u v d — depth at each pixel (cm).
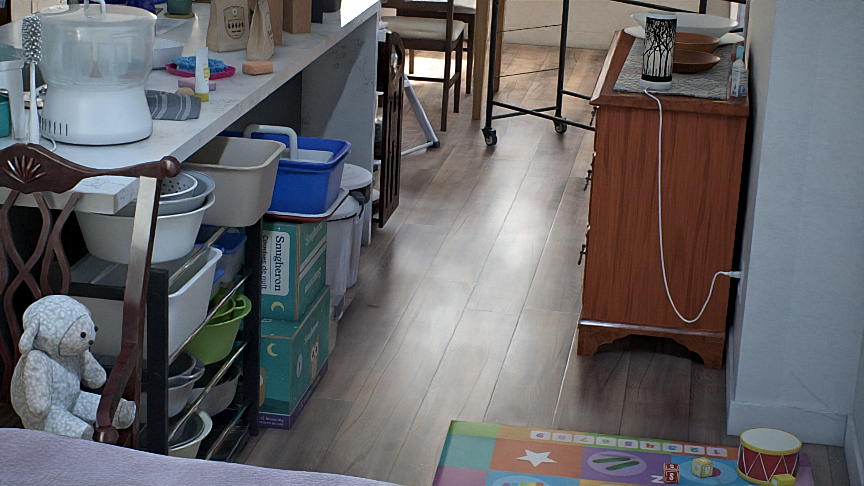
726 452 454.8
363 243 625.2
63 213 335.5
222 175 401.8
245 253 438.3
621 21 1041.3
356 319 546.4
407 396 484.9
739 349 466.9
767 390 464.1
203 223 408.0
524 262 614.2
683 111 494.8
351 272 574.7
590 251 514.5
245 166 428.3
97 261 393.4
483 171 740.1
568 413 478.1
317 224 475.5
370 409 474.3
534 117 850.6
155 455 223.4
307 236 463.9
